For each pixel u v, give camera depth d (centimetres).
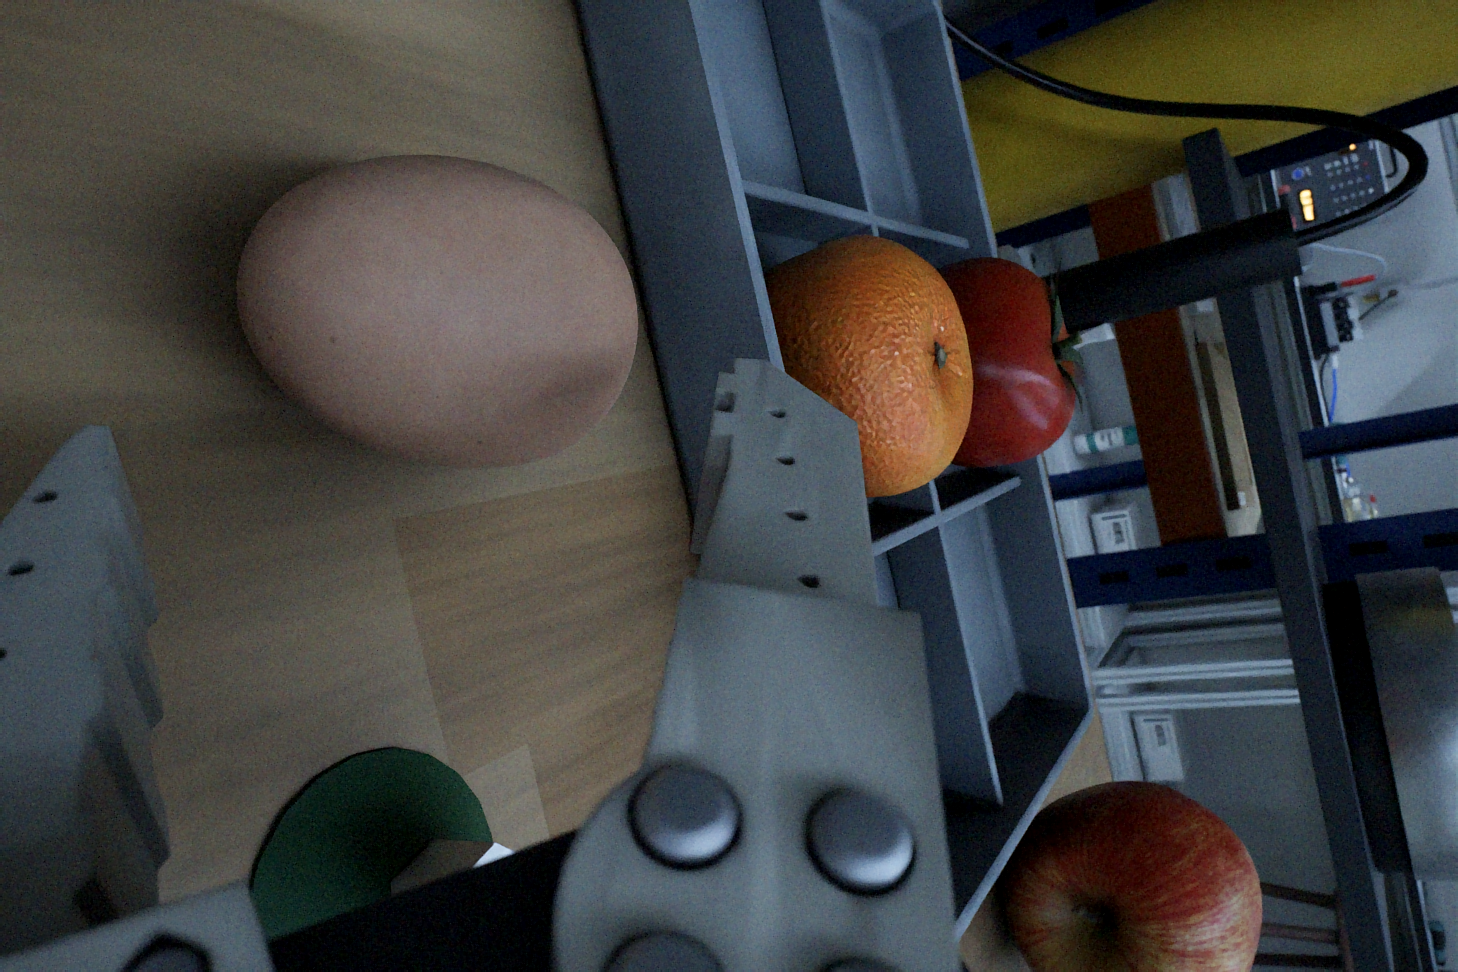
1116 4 60.5
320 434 13.5
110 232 11.6
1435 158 263.0
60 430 10.7
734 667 6.1
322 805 12.3
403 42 16.1
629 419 19.5
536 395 12.1
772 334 18.8
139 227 11.9
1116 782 31.4
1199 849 28.0
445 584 14.9
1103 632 285.9
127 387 11.4
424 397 11.2
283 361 10.9
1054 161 49.3
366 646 13.5
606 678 17.5
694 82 18.8
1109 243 63.1
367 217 10.6
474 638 15.2
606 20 19.8
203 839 11.2
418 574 14.5
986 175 51.1
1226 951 26.7
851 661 6.3
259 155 13.5
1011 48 64.4
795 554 8.6
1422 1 39.9
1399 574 46.4
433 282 10.7
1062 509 287.7
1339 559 58.2
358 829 12.3
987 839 25.2
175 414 11.9
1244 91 44.3
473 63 17.5
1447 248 264.4
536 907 5.5
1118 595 65.7
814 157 27.1
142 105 12.2
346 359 10.7
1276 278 34.0
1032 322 26.8
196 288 12.4
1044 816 30.6
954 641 26.9
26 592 7.3
